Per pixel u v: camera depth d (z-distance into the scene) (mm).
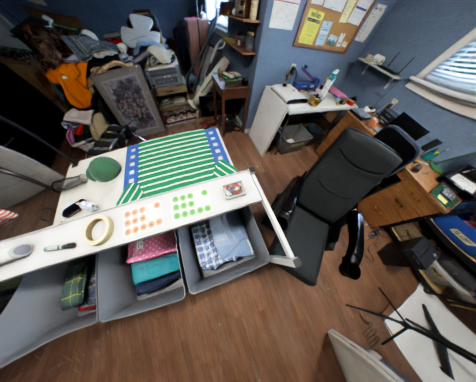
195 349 882
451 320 1029
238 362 858
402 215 1107
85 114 1390
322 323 1010
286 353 899
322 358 879
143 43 1453
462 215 987
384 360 872
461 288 940
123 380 736
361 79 1511
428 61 959
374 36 1205
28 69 1533
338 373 829
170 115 2203
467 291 933
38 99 1480
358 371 694
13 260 310
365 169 810
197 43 2293
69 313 503
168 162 820
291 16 934
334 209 1023
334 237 1014
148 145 879
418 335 958
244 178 520
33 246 332
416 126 1010
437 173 1014
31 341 392
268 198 1576
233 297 1088
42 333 415
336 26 1063
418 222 1183
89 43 1147
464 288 948
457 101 889
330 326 997
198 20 1875
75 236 365
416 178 944
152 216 423
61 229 369
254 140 1962
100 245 364
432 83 989
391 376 539
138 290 552
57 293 489
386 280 1188
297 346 924
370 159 765
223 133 1987
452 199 827
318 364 859
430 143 1026
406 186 1031
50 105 1632
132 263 556
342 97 1452
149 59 1638
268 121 1559
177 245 555
